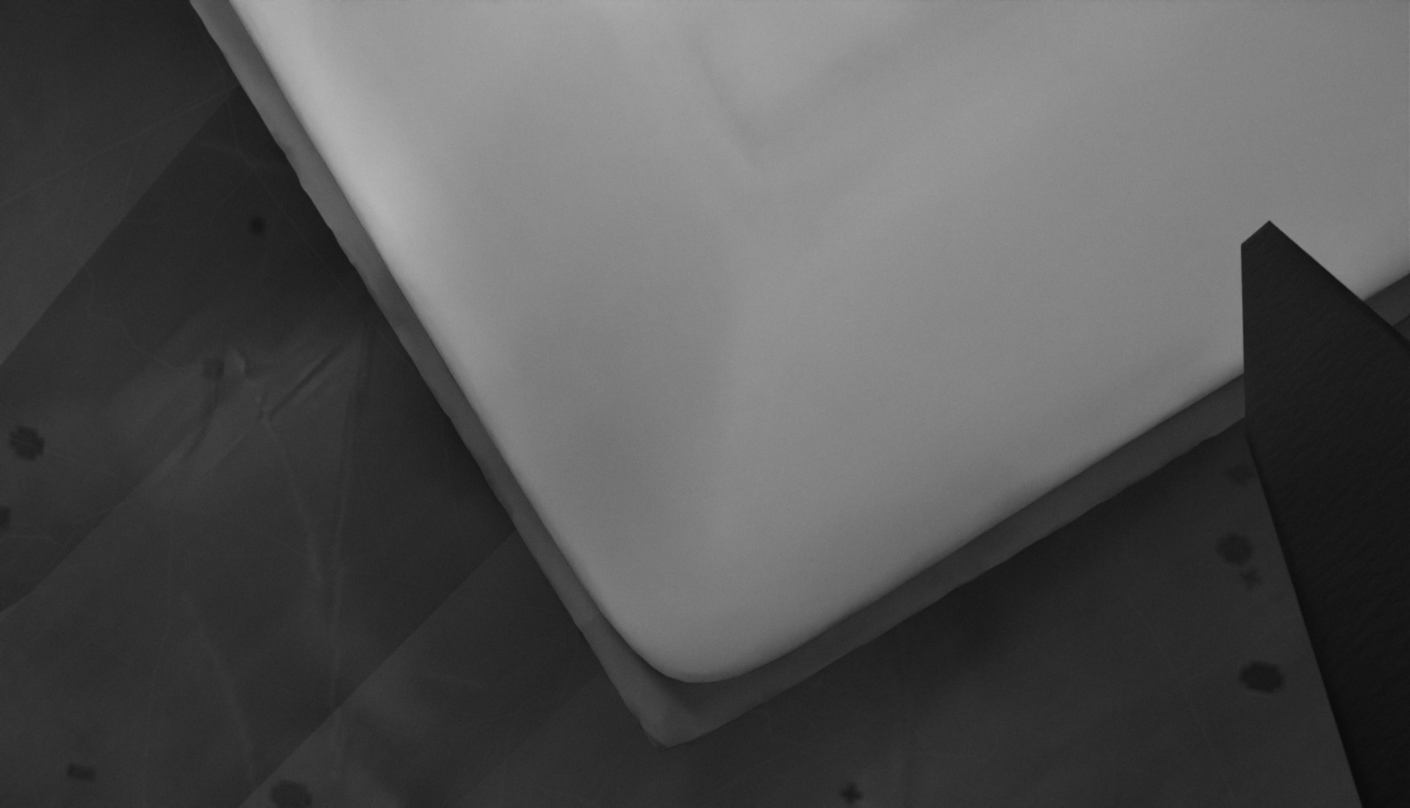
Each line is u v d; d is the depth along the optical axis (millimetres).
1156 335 216
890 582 222
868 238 241
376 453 276
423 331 235
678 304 235
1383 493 98
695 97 241
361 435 276
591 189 232
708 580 225
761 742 279
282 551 279
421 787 284
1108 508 270
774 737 279
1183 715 274
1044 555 272
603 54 239
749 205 243
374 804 284
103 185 273
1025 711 275
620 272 231
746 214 243
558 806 282
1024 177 235
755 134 240
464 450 275
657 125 241
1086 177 231
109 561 281
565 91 234
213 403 277
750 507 228
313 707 283
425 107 221
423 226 219
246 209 272
